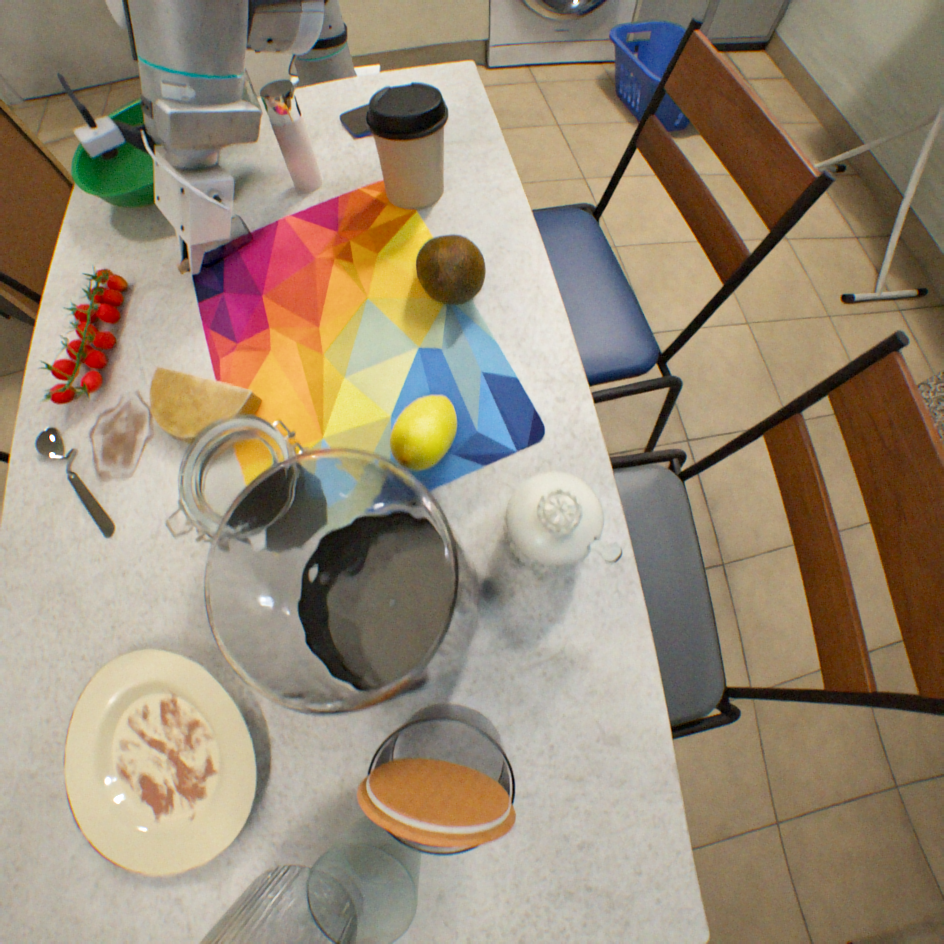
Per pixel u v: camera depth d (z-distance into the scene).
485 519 0.475
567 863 0.373
